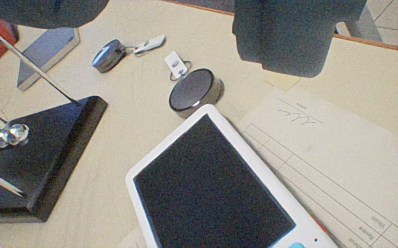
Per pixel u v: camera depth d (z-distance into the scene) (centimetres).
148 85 40.8
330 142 23.4
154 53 44.7
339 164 22.1
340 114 24.2
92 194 34.5
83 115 41.0
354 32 59.3
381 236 18.5
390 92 23.2
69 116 42.1
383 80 24.0
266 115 27.9
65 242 32.5
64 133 40.2
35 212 35.4
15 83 69.1
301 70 5.1
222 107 31.4
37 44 72.1
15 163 42.6
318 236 18.1
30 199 35.8
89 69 53.2
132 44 49.9
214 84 32.1
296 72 5.2
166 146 29.0
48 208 36.3
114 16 60.7
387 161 20.6
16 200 37.2
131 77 44.3
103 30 59.7
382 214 19.1
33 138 44.0
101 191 34.0
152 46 45.1
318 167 22.8
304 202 21.9
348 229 19.6
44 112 46.9
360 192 20.4
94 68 52.4
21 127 39.0
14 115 59.1
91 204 33.7
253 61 5.5
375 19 143.4
